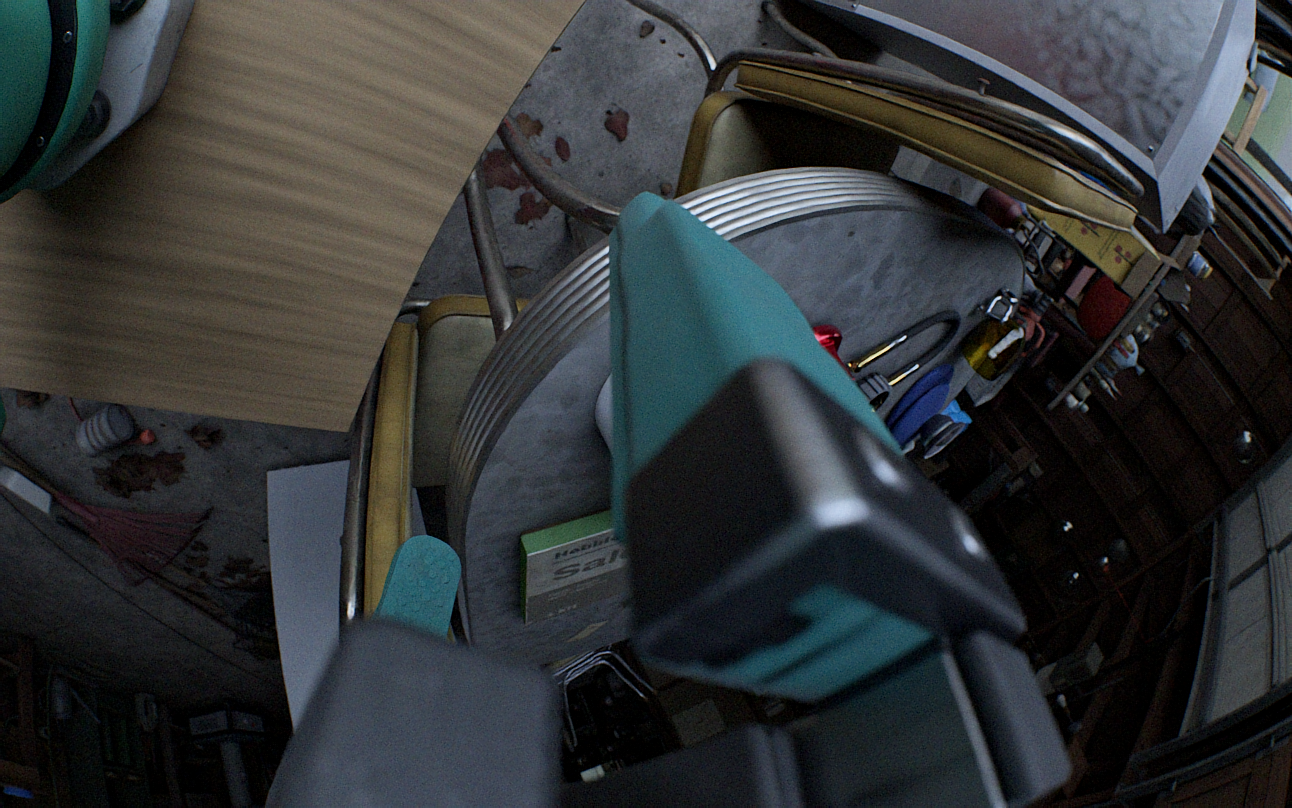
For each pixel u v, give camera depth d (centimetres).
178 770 259.6
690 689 587.5
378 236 30.3
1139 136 31.4
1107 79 32.1
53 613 116.7
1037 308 260.6
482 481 40.3
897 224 35.5
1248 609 93.1
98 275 20.5
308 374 36.1
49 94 7.5
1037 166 24.2
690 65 87.8
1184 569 238.0
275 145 22.2
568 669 261.3
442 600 13.1
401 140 25.9
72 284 19.5
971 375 80.4
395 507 42.3
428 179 28.8
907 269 41.6
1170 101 25.2
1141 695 205.4
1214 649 96.8
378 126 24.5
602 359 34.6
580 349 32.8
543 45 24.6
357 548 39.0
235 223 24.3
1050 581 393.1
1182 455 249.5
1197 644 175.0
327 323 33.5
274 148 22.3
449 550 14.5
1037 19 36.9
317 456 132.2
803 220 31.3
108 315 22.8
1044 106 44.6
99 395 26.2
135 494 105.6
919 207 34.7
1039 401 391.6
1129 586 301.7
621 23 75.8
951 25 49.2
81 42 7.1
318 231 27.9
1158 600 253.5
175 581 143.0
